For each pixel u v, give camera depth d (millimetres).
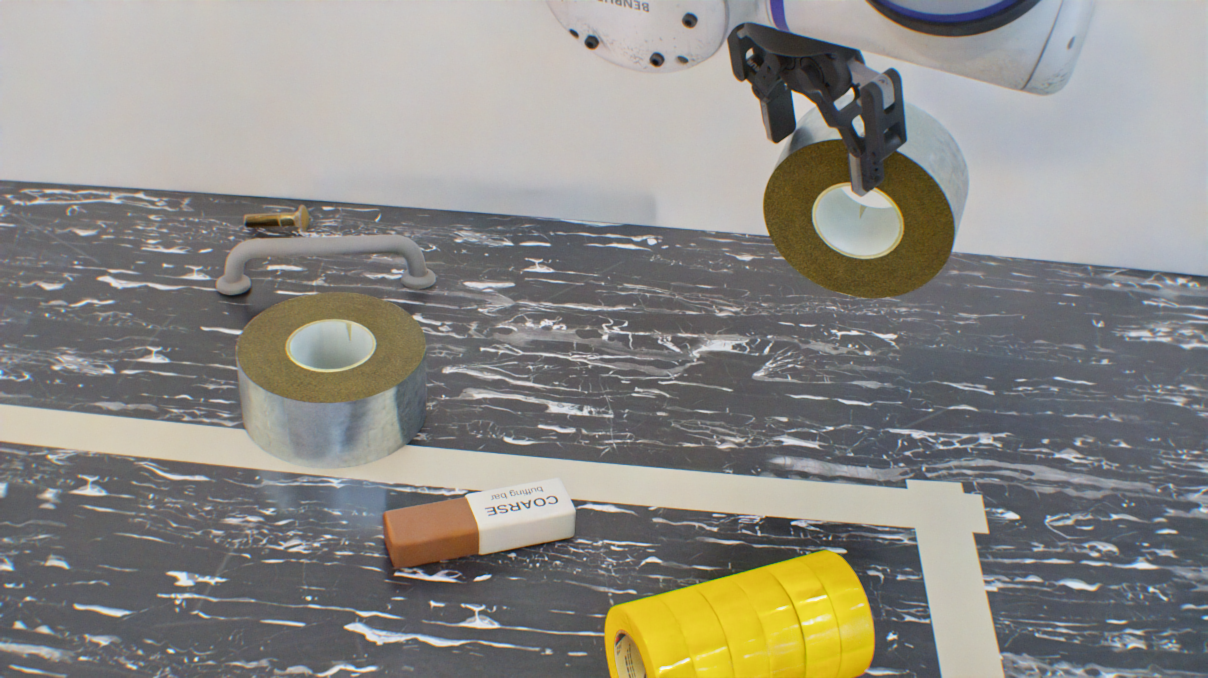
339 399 985
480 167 1278
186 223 1262
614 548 969
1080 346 1194
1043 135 1230
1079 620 936
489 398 1090
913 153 958
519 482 1016
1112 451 1083
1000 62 654
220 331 1136
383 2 1193
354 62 1225
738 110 1234
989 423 1102
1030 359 1174
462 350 1136
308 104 1250
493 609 917
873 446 1072
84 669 849
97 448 1013
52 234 1236
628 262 1253
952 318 1215
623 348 1151
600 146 1260
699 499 1013
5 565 913
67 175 1301
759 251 1280
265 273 1206
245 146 1276
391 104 1246
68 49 1227
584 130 1252
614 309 1194
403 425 1028
